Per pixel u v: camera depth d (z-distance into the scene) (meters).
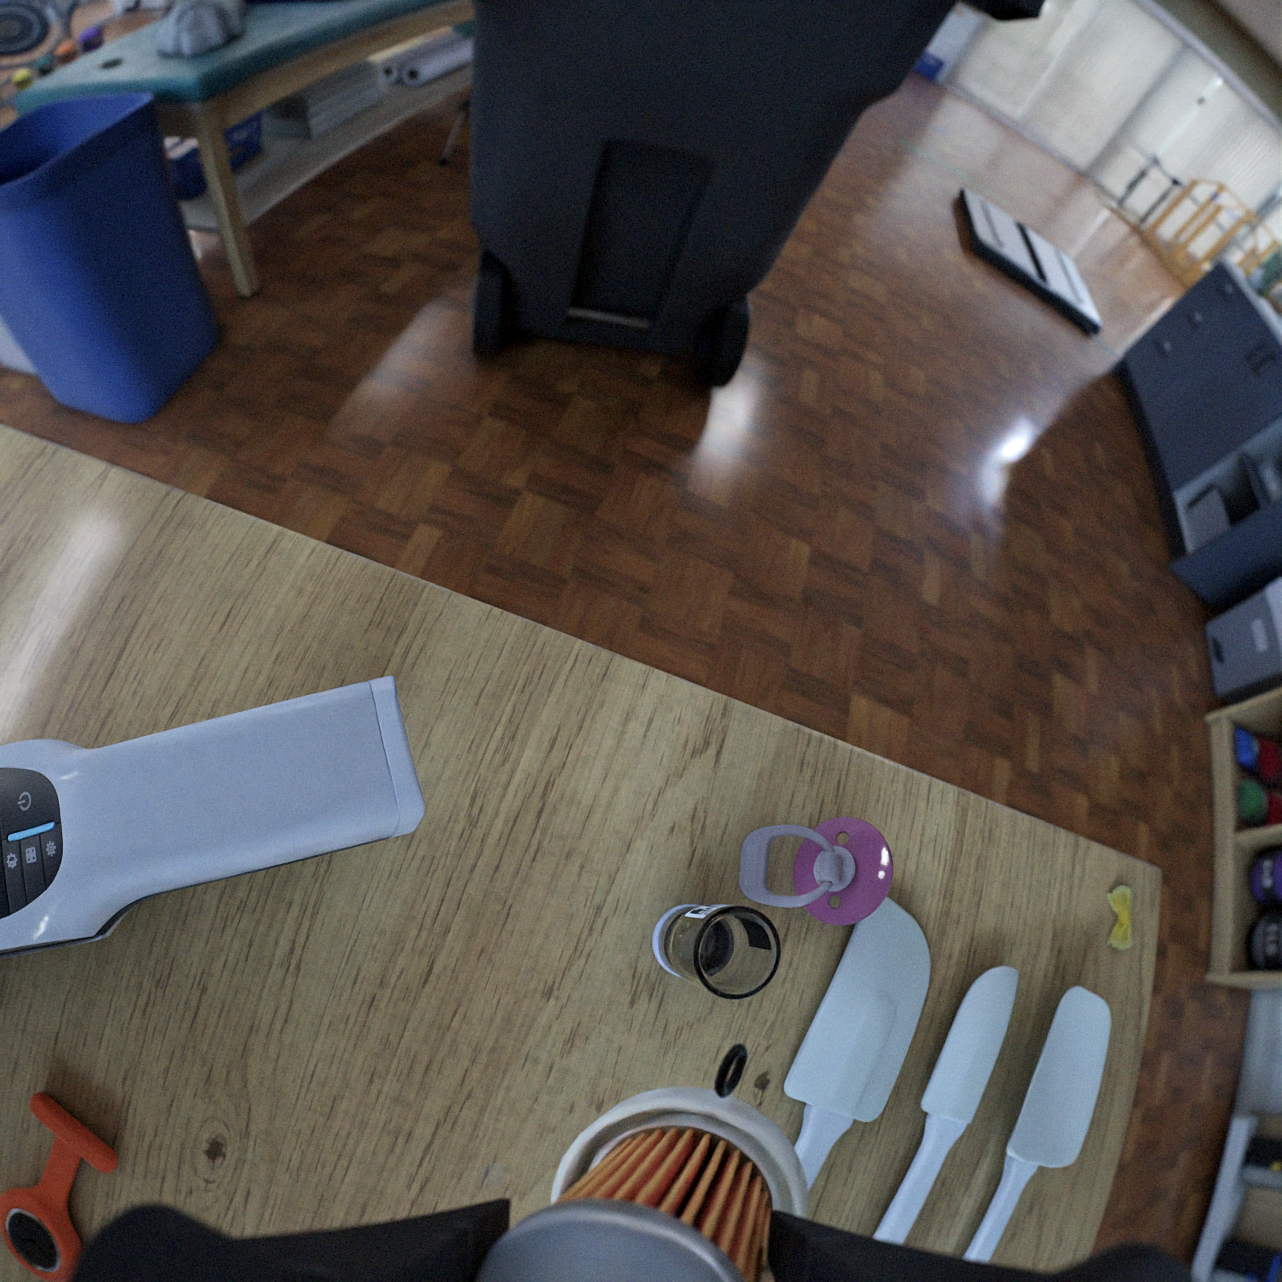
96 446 0.972
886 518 1.356
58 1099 0.132
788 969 0.215
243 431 1.061
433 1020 0.182
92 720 0.184
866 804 0.245
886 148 2.570
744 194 0.856
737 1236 0.074
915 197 2.312
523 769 0.219
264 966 0.174
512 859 0.207
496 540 1.102
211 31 0.622
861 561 1.287
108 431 0.989
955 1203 0.190
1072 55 3.514
